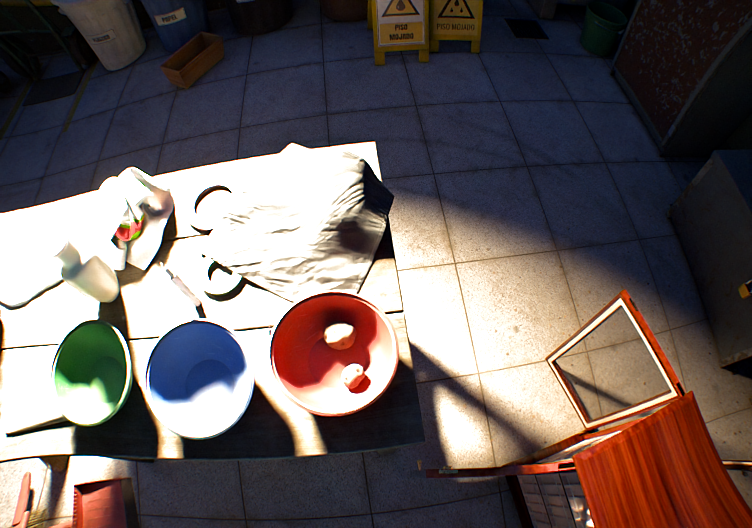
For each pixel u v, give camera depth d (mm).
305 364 608
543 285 1542
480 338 1456
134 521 1132
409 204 1692
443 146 1826
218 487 1216
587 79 2082
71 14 1787
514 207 1691
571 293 1527
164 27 2020
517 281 1549
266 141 1844
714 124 1630
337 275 674
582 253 1601
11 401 561
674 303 1503
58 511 1134
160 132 1897
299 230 703
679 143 1754
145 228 683
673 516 647
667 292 1525
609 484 687
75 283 543
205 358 609
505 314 1494
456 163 1785
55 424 548
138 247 689
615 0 2169
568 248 1611
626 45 1866
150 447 546
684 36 1442
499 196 1713
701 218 1447
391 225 1650
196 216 715
